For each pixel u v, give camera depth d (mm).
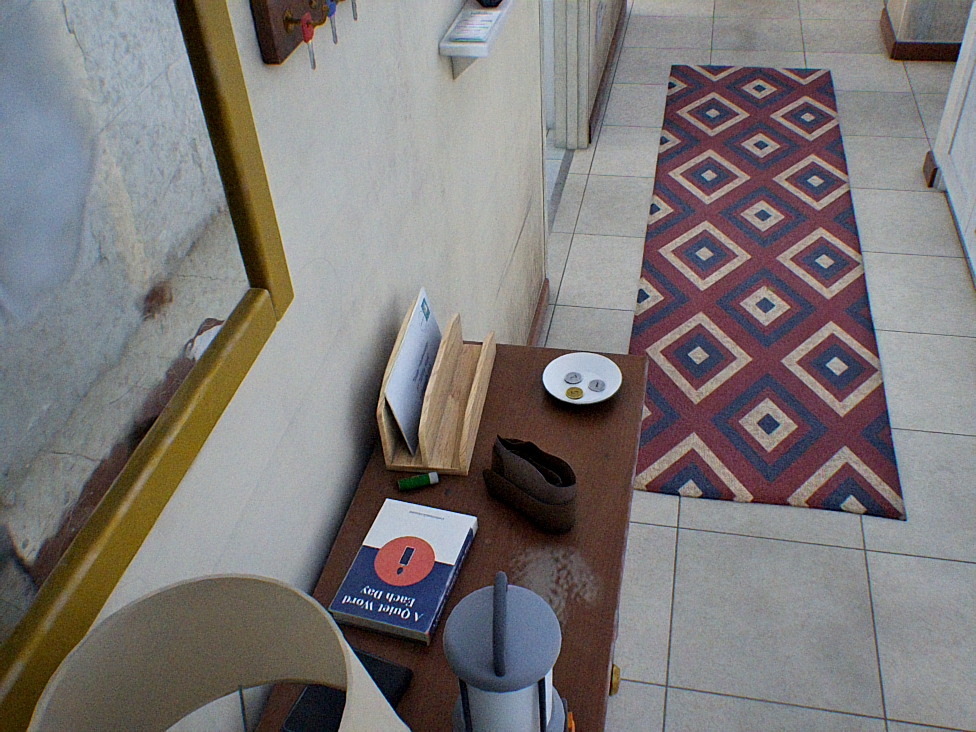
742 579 1991
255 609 612
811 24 4362
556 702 858
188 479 793
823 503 2131
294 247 966
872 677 1801
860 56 4052
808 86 3831
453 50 1423
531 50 2213
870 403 2375
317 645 642
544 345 2635
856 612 1914
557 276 2893
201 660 653
